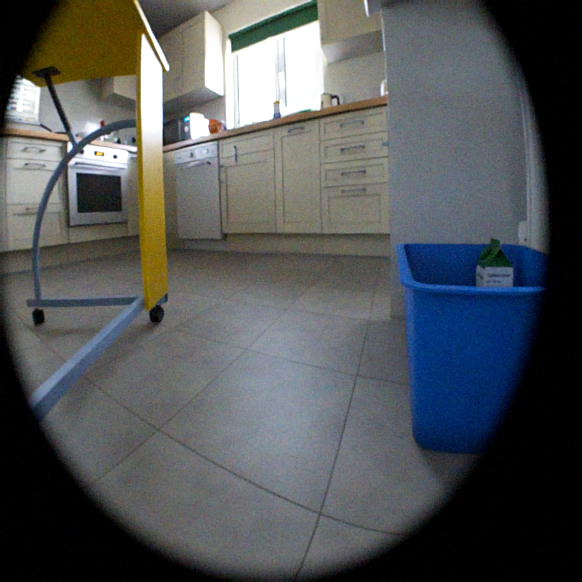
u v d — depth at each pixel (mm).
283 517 278
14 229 1609
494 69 637
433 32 712
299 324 826
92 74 894
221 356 658
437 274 644
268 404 482
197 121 2776
